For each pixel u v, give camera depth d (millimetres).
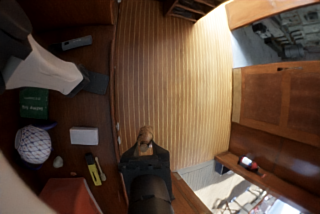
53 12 211
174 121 1534
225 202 2394
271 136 1205
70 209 231
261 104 1327
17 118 275
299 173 721
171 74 1444
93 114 407
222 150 1933
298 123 819
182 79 1500
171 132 1539
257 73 1342
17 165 224
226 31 1678
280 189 791
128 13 1166
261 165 1300
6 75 59
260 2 980
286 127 974
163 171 175
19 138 207
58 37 315
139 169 172
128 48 1238
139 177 165
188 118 1598
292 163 850
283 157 991
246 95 1563
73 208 239
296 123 845
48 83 143
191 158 1710
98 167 432
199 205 985
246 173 1273
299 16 902
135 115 1362
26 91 282
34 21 202
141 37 1266
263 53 2163
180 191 1150
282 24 1269
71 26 329
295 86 841
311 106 662
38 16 192
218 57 1661
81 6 238
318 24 716
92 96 399
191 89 1560
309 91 676
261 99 1322
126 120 1335
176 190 1174
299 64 748
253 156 1459
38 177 327
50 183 319
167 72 1425
